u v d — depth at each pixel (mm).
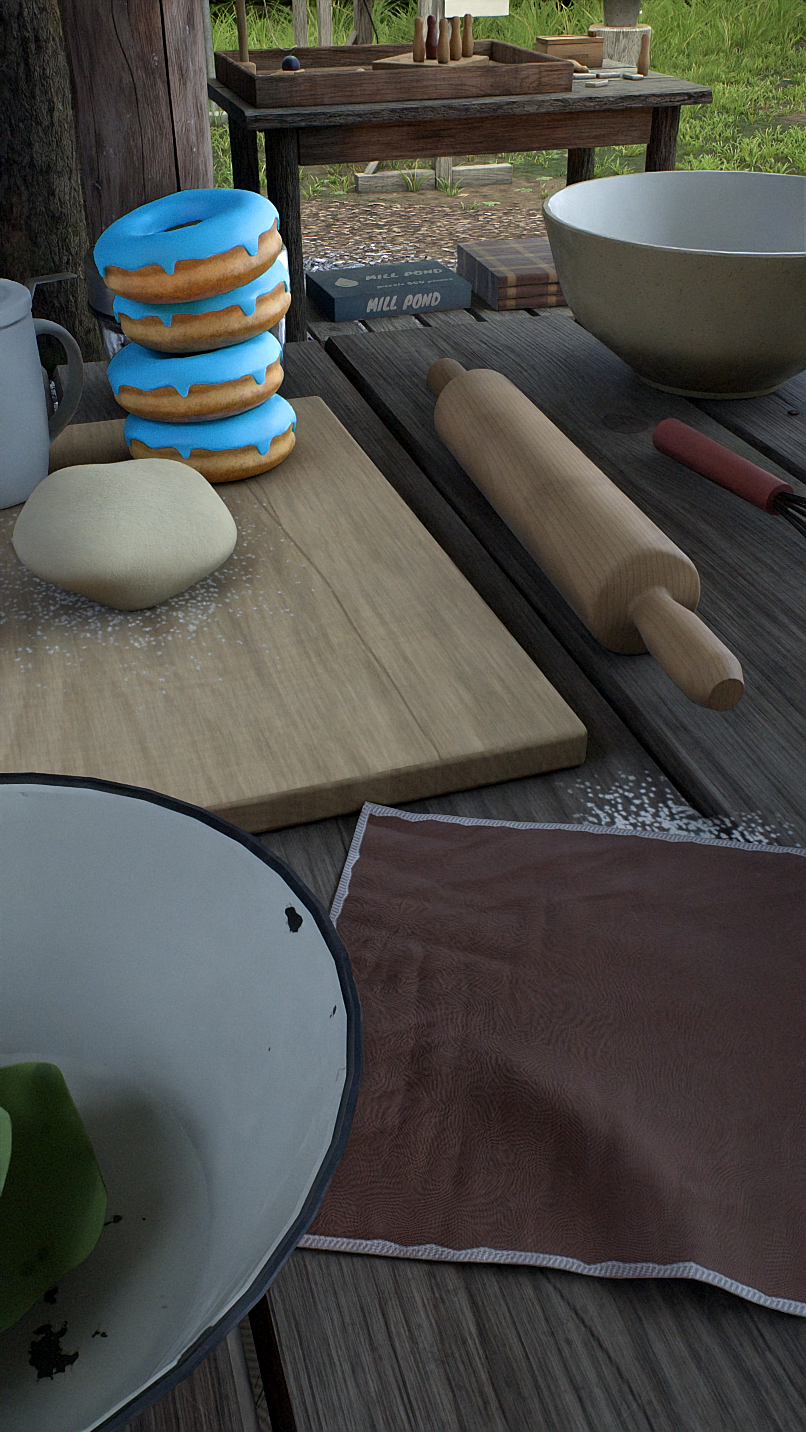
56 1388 302
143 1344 311
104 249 640
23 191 2935
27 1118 342
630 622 572
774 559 674
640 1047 393
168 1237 335
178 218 669
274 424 705
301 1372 309
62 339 705
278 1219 270
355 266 4093
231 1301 241
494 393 729
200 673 542
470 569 665
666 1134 363
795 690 566
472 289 2729
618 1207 342
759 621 619
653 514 722
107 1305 319
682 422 781
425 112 2241
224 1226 325
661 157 2441
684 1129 366
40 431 679
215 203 663
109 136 1847
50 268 3042
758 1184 351
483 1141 364
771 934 432
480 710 516
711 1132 366
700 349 807
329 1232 340
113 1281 325
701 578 657
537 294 2594
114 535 565
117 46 1775
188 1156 356
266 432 699
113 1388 302
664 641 534
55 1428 294
